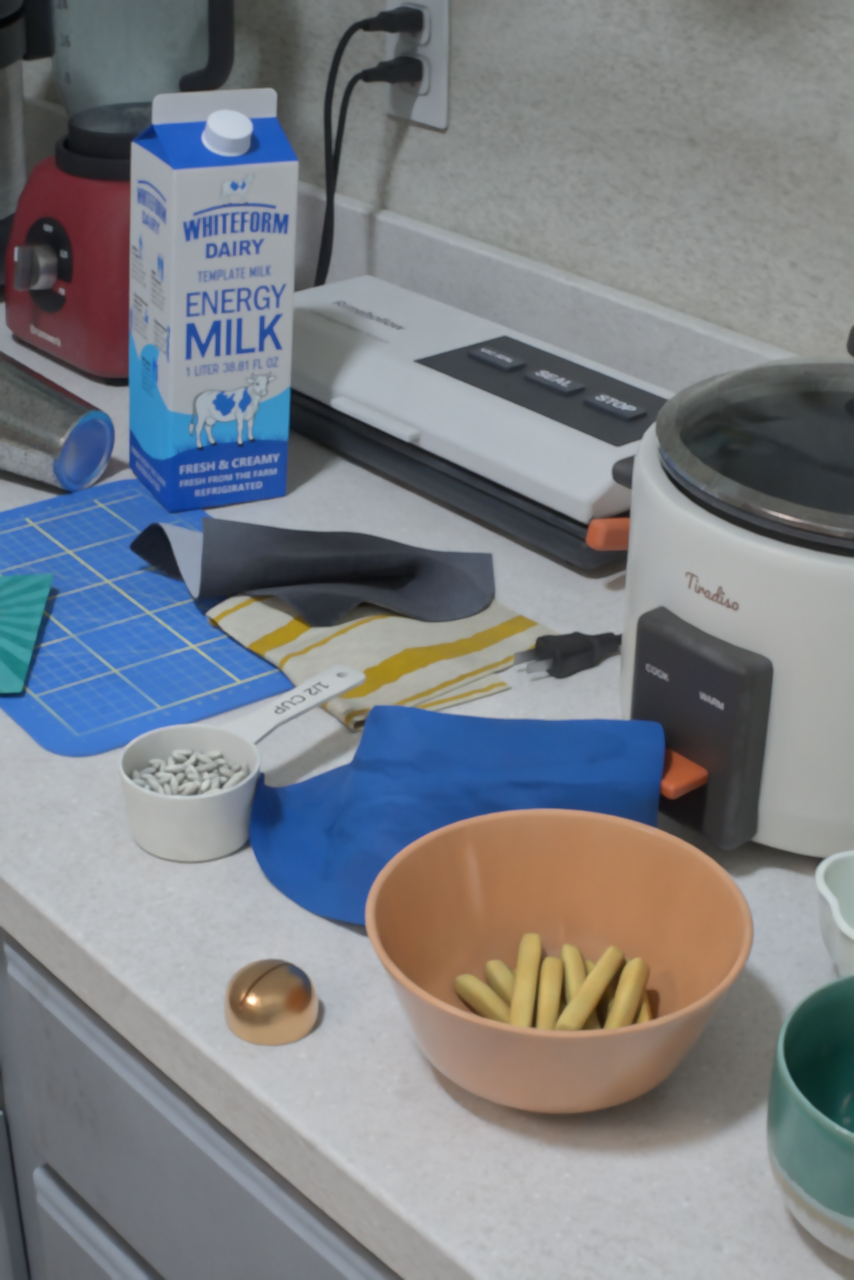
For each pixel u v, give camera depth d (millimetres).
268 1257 863
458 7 1451
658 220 1367
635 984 822
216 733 996
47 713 1079
